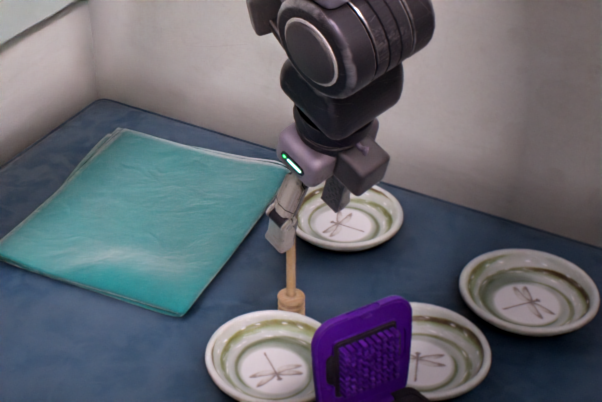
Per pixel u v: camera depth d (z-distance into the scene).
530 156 0.945
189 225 0.962
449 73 0.960
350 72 0.544
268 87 1.094
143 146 1.079
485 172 0.979
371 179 0.638
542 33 0.892
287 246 0.728
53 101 1.194
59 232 0.970
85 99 1.238
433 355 0.791
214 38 1.111
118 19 1.184
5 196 1.037
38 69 1.162
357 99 0.590
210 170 1.033
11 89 1.135
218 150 1.072
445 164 1.002
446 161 1.000
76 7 1.188
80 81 1.223
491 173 0.976
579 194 0.931
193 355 0.826
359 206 0.956
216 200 0.988
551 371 0.778
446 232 0.927
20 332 0.867
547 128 0.924
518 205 0.973
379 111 0.605
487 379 0.778
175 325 0.857
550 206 0.953
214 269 0.901
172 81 1.173
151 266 0.906
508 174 0.966
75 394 0.802
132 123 1.133
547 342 0.804
